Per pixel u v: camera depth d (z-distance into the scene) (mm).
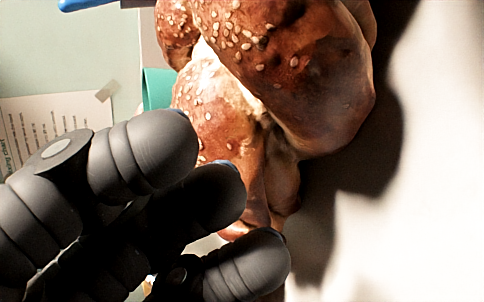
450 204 113
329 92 110
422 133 121
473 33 95
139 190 88
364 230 161
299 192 221
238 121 141
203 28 111
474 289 105
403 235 137
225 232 186
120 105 567
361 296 169
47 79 509
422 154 122
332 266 193
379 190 148
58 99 528
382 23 131
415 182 127
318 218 202
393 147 136
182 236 105
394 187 139
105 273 96
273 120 146
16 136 533
